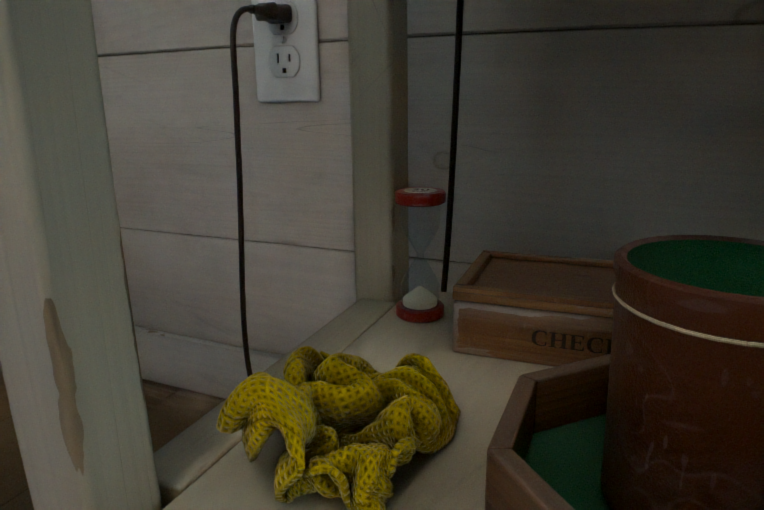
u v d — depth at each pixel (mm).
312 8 524
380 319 404
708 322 160
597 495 216
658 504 183
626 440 191
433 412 242
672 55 427
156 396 703
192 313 690
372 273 445
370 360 343
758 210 430
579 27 447
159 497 228
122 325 203
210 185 630
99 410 197
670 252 216
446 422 259
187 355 699
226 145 608
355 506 211
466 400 297
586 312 315
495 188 506
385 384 272
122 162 673
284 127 574
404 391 267
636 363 182
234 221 629
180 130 627
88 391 192
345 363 261
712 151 432
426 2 488
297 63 542
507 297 330
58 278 177
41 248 172
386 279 441
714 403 164
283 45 545
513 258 402
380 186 423
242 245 528
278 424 213
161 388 723
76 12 174
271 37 548
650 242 213
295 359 272
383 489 209
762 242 207
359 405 250
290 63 545
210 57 588
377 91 406
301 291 618
